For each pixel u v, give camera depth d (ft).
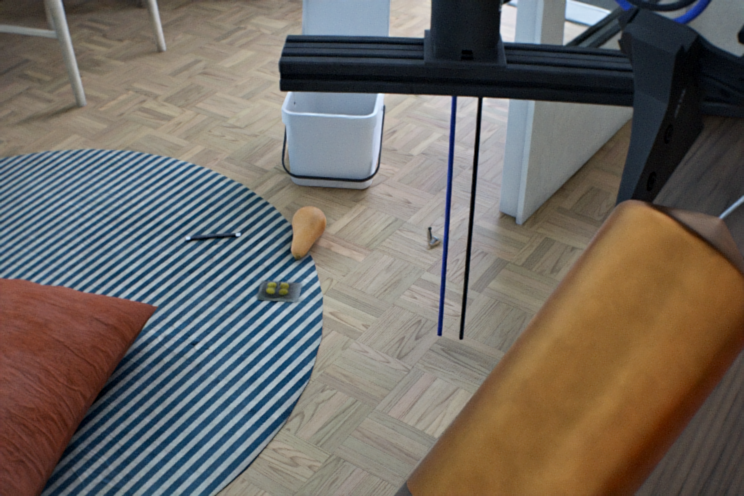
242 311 5.757
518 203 6.331
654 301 1.013
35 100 7.994
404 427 5.067
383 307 5.811
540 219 6.519
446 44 2.568
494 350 5.517
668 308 1.009
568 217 6.541
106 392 5.235
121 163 7.081
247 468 4.850
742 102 1.187
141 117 7.670
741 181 2.351
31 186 6.871
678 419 1.045
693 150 2.464
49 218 6.541
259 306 5.792
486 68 2.574
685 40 1.167
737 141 2.513
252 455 4.899
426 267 6.108
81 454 4.885
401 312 5.775
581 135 6.749
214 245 6.265
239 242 6.288
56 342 4.875
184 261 6.137
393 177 6.916
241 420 5.081
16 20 9.494
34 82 8.276
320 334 5.608
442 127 7.482
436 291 5.925
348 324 5.694
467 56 2.600
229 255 6.181
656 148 1.194
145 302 5.827
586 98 2.626
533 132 5.974
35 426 4.496
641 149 1.187
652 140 1.180
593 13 9.423
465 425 1.098
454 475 1.067
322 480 4.794
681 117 1.230
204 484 4.745
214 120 7.597
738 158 2.441
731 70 1.207
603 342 1.025
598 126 6.993
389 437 5.014
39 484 4.437
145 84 8.137
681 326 1.008
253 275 6.021
